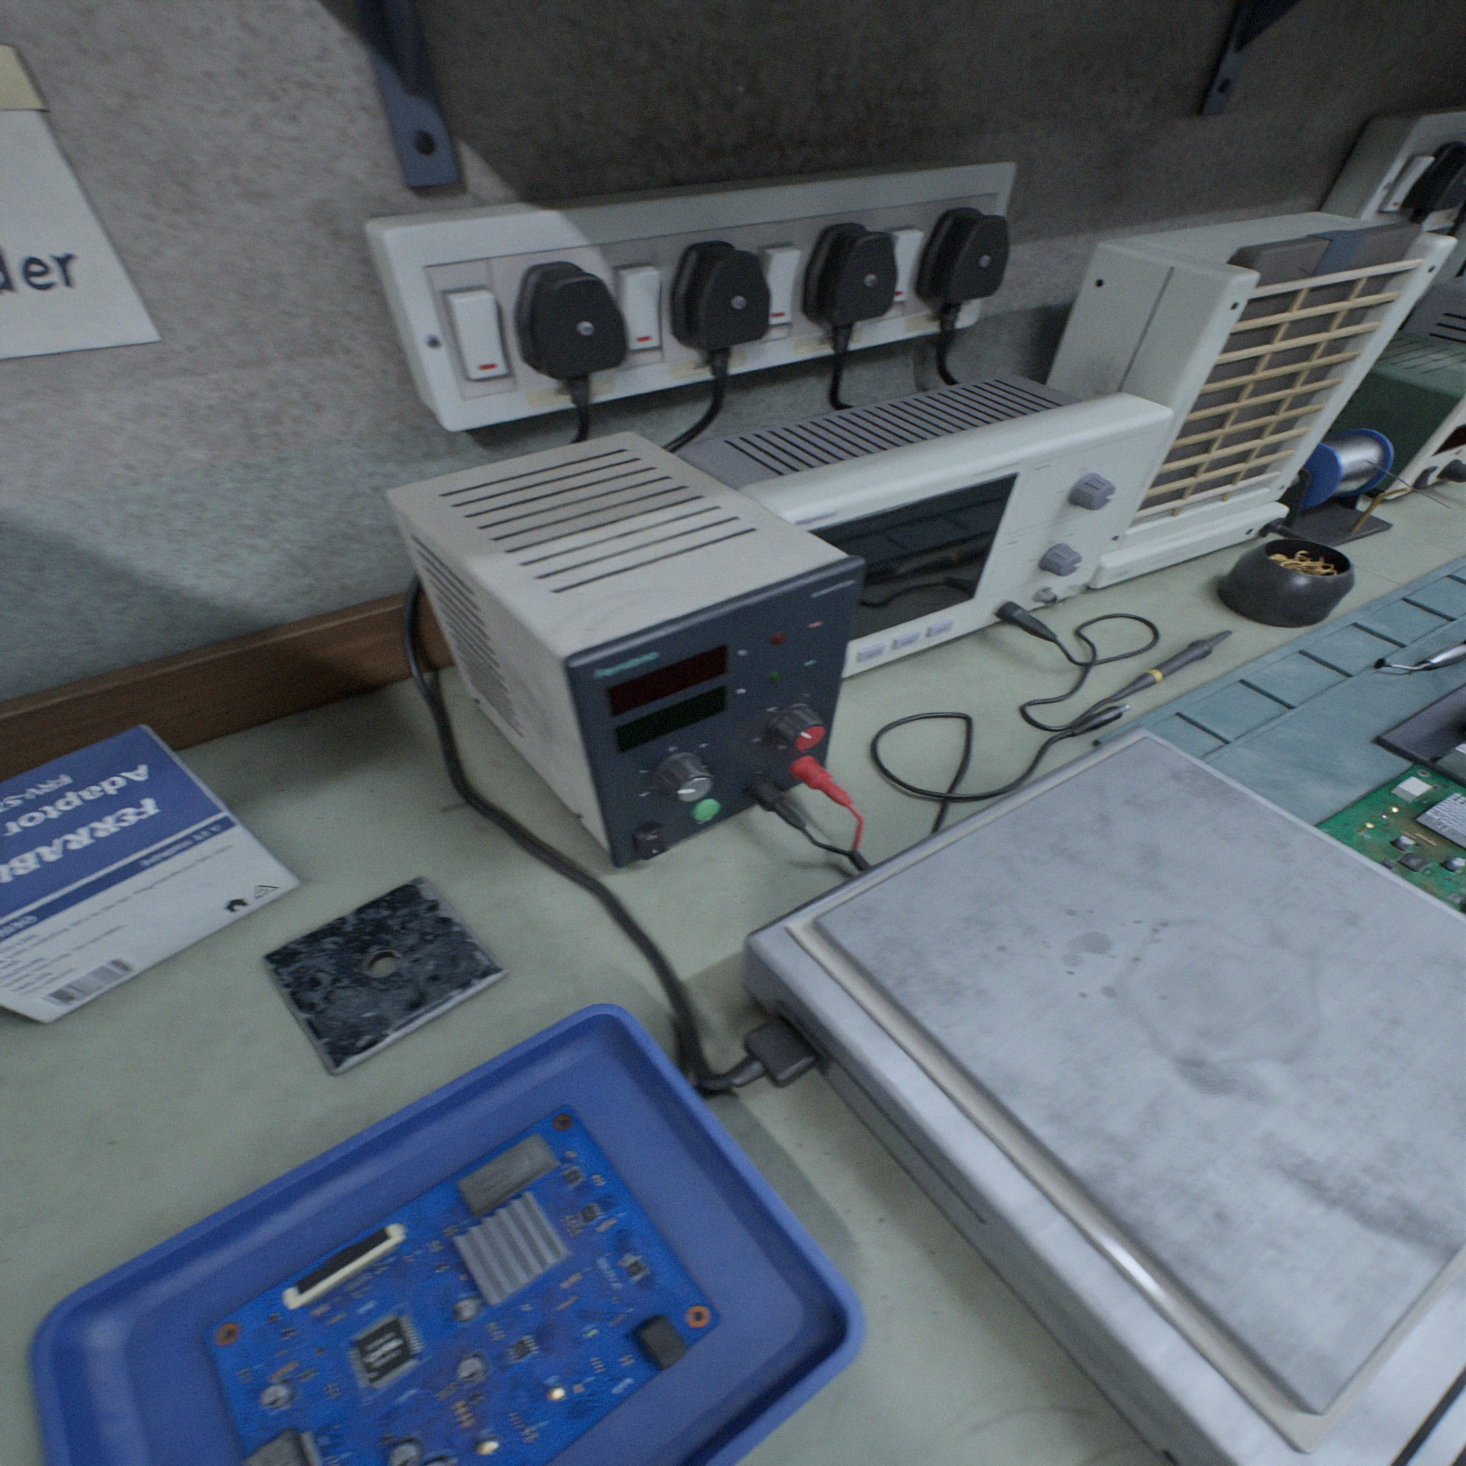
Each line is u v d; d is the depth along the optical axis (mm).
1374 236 419
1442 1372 193
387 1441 224
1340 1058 236
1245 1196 209
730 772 357
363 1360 236
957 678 480
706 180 371
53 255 277
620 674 265
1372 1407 188
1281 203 591
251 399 342
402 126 295
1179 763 324
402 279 307
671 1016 323
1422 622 520
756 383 469
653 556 297
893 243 399
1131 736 354
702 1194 275
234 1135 290
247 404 342
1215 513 554
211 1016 323
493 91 307
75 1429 221
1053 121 442
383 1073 306
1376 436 580
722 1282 256
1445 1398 189
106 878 295
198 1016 323
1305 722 450
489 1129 290
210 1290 254
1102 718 442
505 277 326
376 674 461
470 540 305
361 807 404
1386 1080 231
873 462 376
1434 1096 228
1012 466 391
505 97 310
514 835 384
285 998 328
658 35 321
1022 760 430
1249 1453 182
